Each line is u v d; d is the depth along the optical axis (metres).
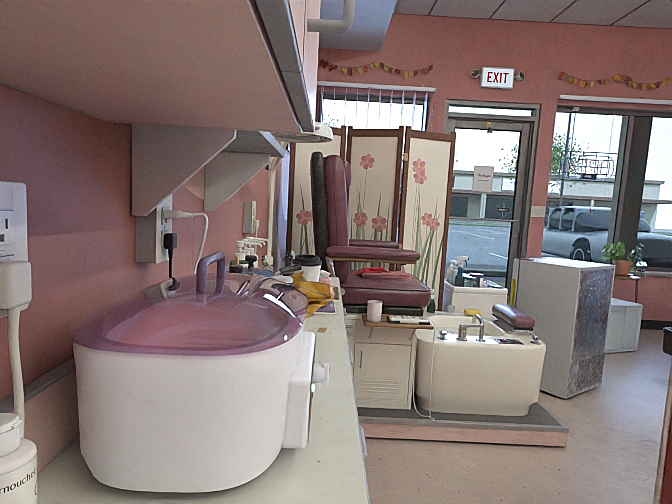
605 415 2.739
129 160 0.714
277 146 1.040
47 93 0.464
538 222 4.843
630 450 2.344
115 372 0.431
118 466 0.446
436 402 2.384
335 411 0.678
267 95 0.416
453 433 2.299
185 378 0.431
